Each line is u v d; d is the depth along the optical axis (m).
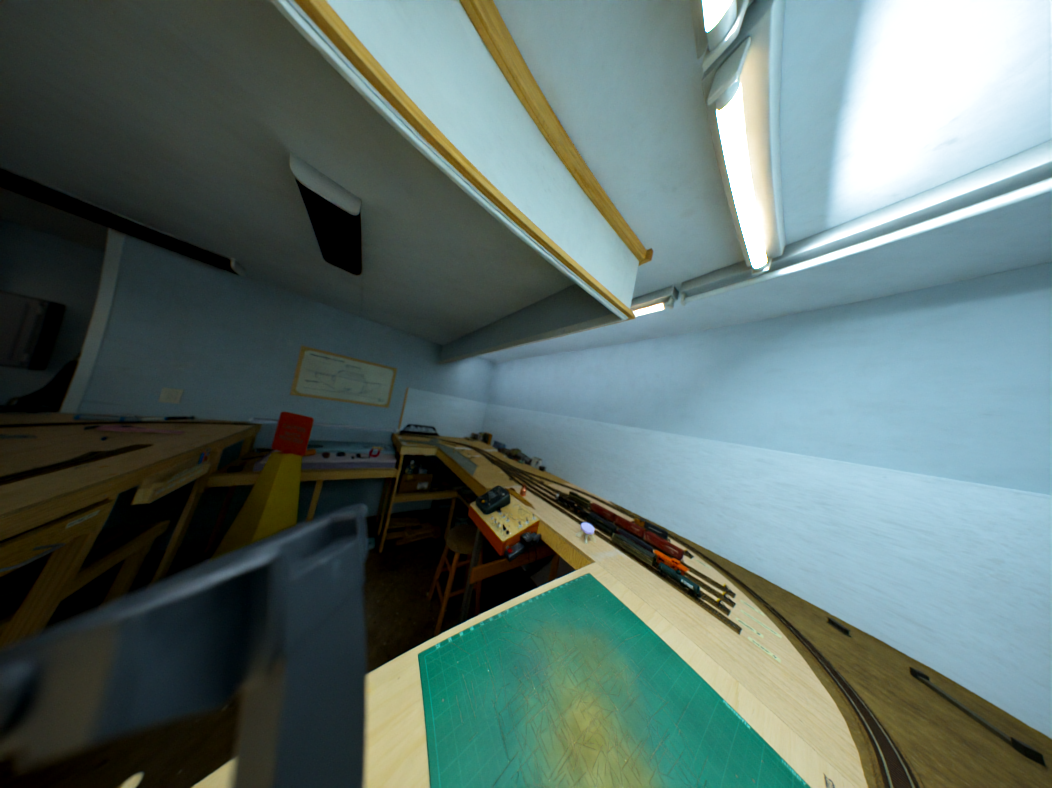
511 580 2.090
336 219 0.952
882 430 0.924
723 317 1.218
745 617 0.784
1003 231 0.752
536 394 2.546
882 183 0.637
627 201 0.708
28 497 0.861
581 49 0.481
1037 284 0.842
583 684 0.479
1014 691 0.771
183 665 0.117
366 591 1.754
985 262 0.839
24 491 0.890
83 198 1.505
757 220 0.648
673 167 0.617
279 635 0.128
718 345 1.308
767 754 0.476
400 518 2.701
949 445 0.855
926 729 0.641
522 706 0.429
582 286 0.713
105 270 1.752
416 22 0.410
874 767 0.524
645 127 0.556
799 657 0.701
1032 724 0.760
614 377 1.794
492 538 1.090
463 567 2.139
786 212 0.696
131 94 0.829
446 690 0.430
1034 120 0.565
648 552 0.916
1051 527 0.745
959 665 0.813
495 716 0.412
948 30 0.468
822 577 0.953
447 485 2.496
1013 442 0.811
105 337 1.764
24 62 0.867
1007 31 0.477
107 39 0.723
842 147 0.576
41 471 0.998
